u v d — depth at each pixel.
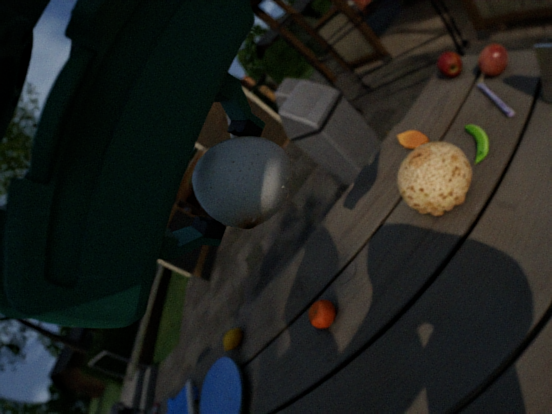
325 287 0.417
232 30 0.086
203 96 0.091
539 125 0.174
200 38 0.078
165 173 0.091
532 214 0.163
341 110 1.238
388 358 0.239
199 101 0.090
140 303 0.099
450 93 0.357
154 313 4.769
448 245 0.253
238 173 0.114
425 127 0.387
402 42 2.105
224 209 0.123
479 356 0.151
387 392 0.211
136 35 0.061
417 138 0.383
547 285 0.121
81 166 0.065
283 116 1.260
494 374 0.416
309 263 0.490
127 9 0.052
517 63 0.219
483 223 0.220
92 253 0.075
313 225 1.817
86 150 0.065
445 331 0.200
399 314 0.273
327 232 0.496
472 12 0.873
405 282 0.283
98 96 0.061
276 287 0.541
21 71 0.052
